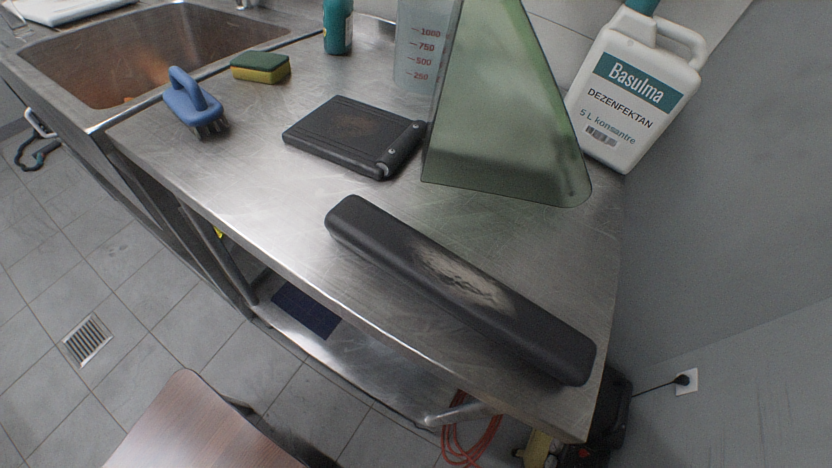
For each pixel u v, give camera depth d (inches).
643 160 22.56
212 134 14.79
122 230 46.63
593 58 15.08
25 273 37.96
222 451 19.94
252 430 21.33
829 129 13.58
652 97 14.69
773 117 15.15
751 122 16.13
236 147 14.47
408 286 11.54
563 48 19.73
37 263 39.40
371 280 11.62
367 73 21.04
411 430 38.94
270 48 22.10
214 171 13.31
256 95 17.47
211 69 18.79
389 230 11.40
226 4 28.14
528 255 13.65
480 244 13.50
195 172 13.08
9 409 27.77
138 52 27.58
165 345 38.09
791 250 19.53
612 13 16.43
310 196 13.39
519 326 10.09
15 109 52.31
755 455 19.67
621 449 35.81
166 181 12.81
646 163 22.58
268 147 14.81
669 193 23.07
